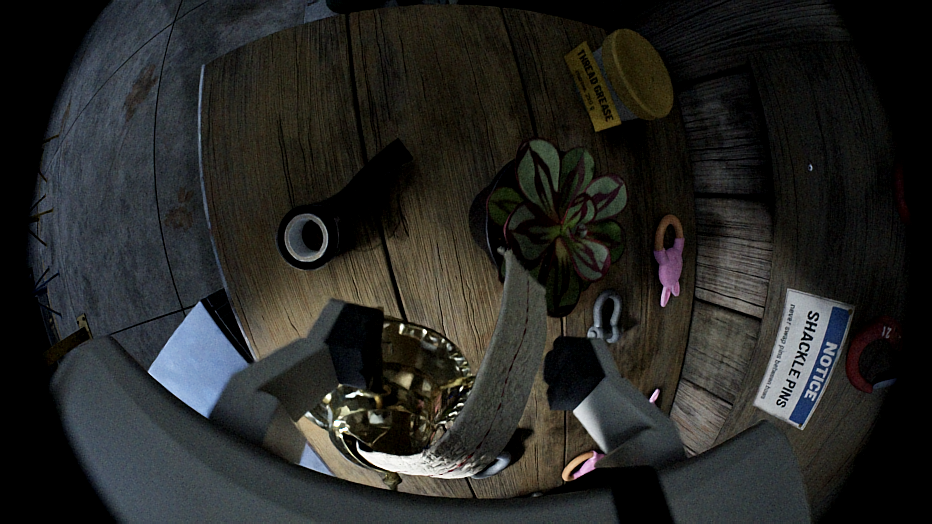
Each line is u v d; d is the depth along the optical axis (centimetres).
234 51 12.4
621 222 26.7
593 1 26.3
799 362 14.3
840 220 8.4
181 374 22.1
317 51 15.2
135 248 61.0
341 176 17.9
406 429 7.2
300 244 16.9
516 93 20.9
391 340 8.7
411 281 20.8
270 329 17.7
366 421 6.9
